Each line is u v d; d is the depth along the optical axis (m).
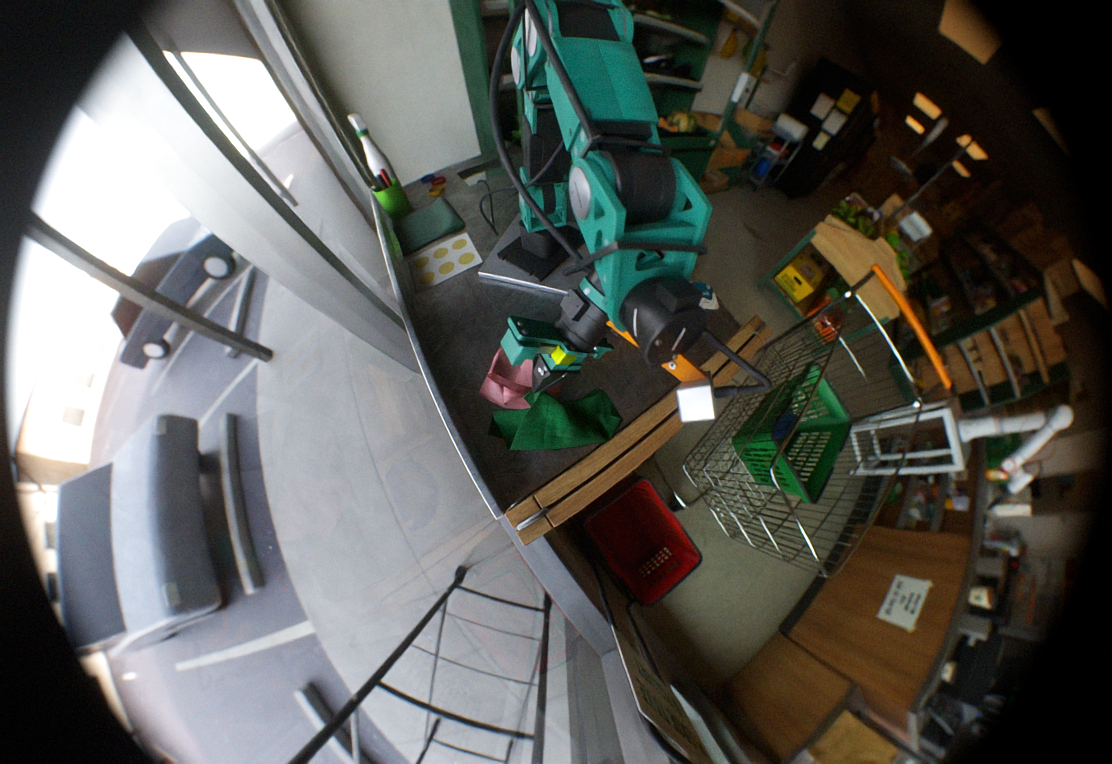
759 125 1.390
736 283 1.598
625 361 0.385
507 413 0.333
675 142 1.067
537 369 0.260
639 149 0.133
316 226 0.305
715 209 1.979
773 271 1.385
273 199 0.150
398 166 0.922
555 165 0.253
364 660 0.677
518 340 0.185
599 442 0.327
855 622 0.428
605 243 0.130
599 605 0.535
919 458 0.675
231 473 0.993
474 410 0.354
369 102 0.568
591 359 0.385
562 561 0.554
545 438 0.319
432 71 0.599
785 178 2.163
